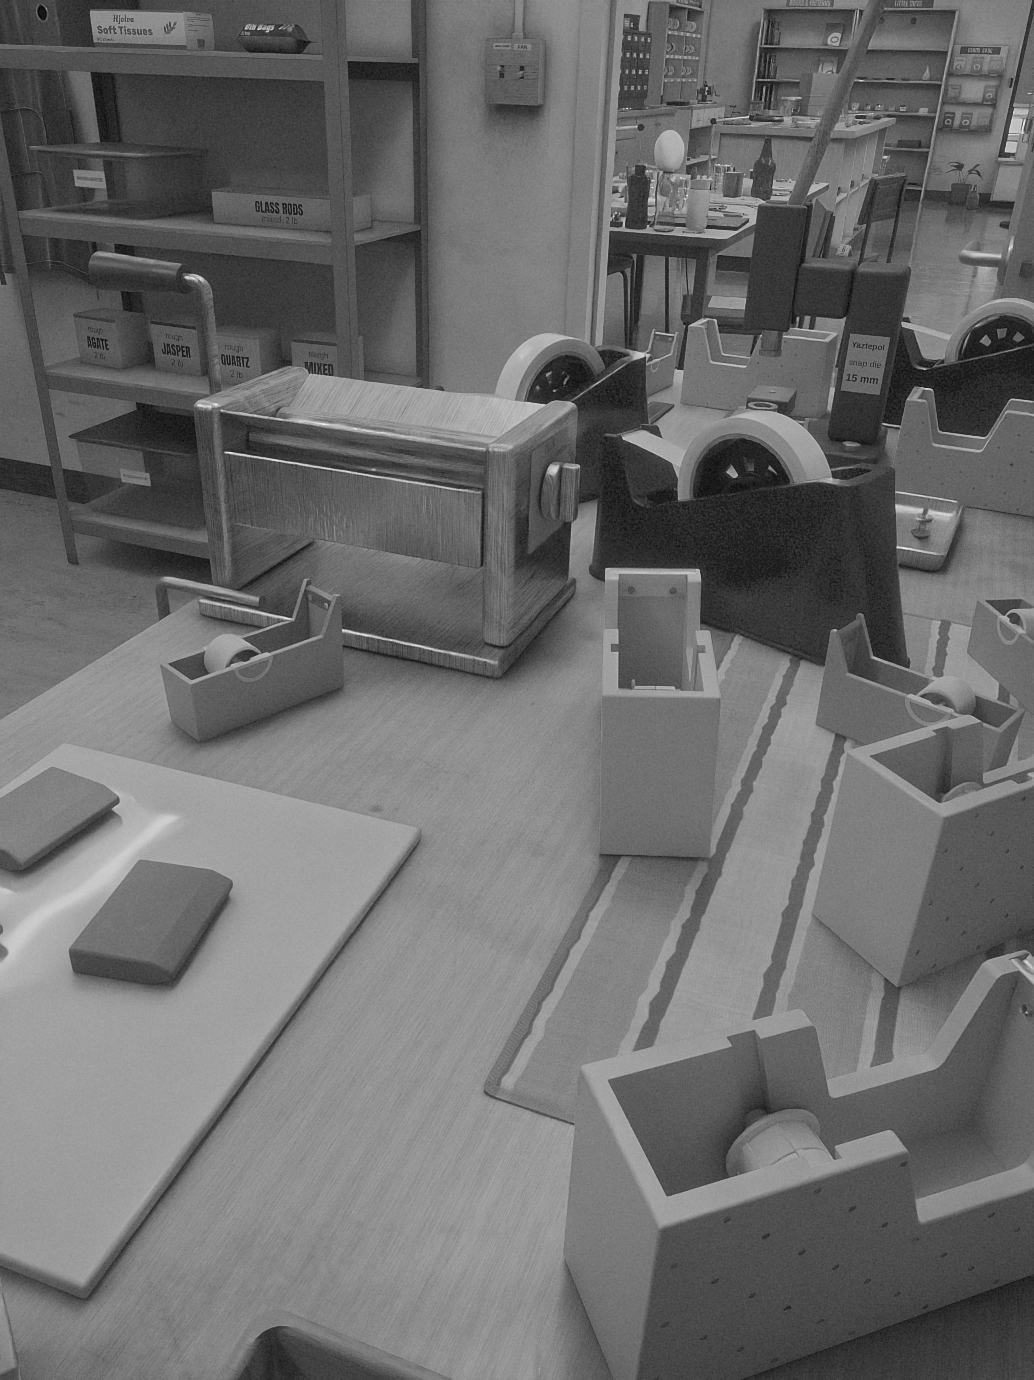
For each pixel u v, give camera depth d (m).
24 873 0.484
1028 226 1.440
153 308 3.073
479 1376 0.311
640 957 0.456
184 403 2.690
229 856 0.498
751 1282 0.286
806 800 0.558
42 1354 0.313
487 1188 0.362
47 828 0.494
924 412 0.932
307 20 2.577
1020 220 1.441
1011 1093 0.348
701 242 3.684
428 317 2.779
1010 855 0.438
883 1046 0.418
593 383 0.902
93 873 0.485
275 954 0.444
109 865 0.490
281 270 2.879
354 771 0.572
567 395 0.898
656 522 0.745
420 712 0.626
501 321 2.721
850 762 0.441
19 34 2.799
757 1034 0.311
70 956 0.428
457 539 0.646
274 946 0.448
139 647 0.686
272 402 0.720
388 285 2.788
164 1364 0.311
